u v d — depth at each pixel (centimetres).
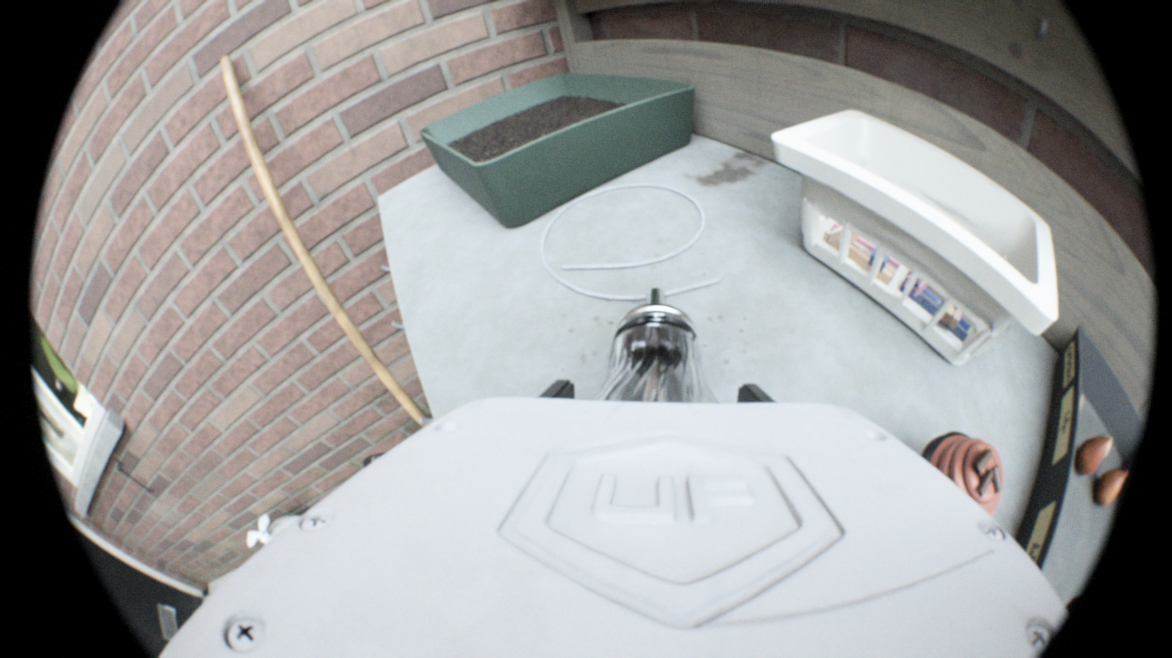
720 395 20.1
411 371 88.2
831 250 23.6
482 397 23.1
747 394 12.5
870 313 21.3
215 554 62.5
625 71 50.0
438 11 45.3
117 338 24.9
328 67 40.1
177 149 26.1
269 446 68.5
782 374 20.0
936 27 12.4
